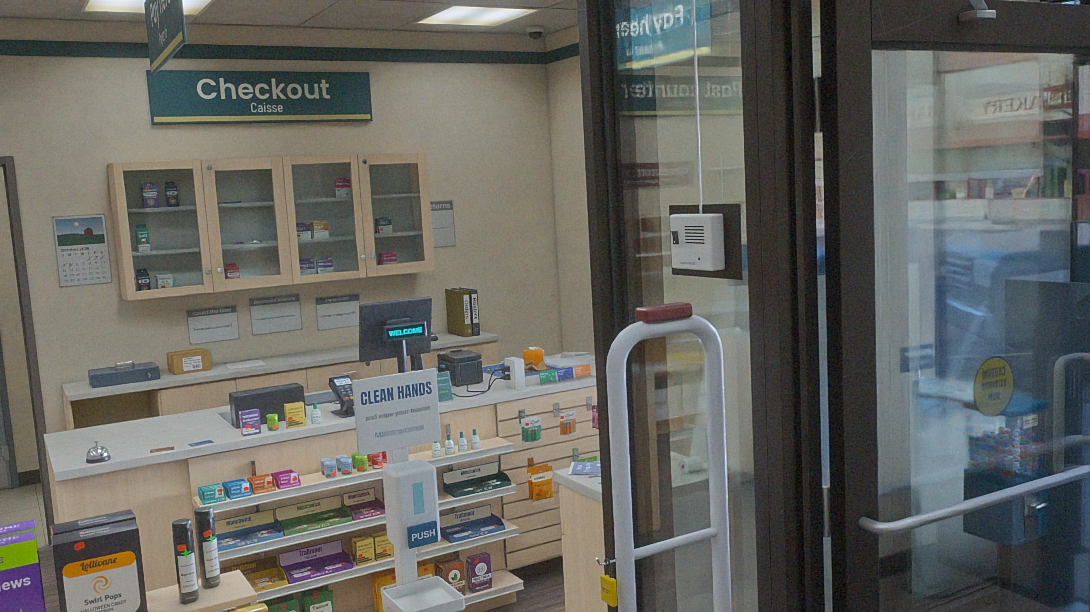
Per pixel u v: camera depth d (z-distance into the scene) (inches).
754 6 75.02
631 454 101.53
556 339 269.17
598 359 100.15
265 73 223.05
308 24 224.85
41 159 202.65
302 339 233.30
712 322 114.15
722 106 201.74
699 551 110.65
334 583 155.57
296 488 144.74
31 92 200.80
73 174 205.86
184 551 86.03
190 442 146.06
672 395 196.69
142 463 138.98
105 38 206.95
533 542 173.49
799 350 77.06
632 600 76.98
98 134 207.68
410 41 241.26
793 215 76.01
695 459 112.68
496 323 259.37
